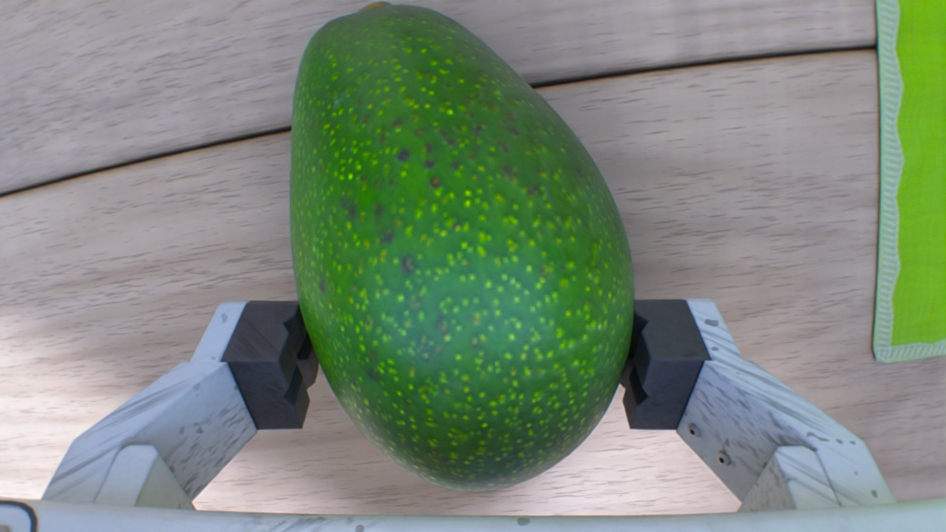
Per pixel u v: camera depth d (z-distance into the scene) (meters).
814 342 0.127
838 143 0.113
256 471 0.150
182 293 0.136
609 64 0.113
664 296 0.127
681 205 0.120
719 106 0.113
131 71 0.120
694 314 0.092
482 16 0.112
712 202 0.119
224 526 0.056
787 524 0.055
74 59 0.120
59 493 0.067
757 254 0.122
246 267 0.133
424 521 0.057
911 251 0.118
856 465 0.067
